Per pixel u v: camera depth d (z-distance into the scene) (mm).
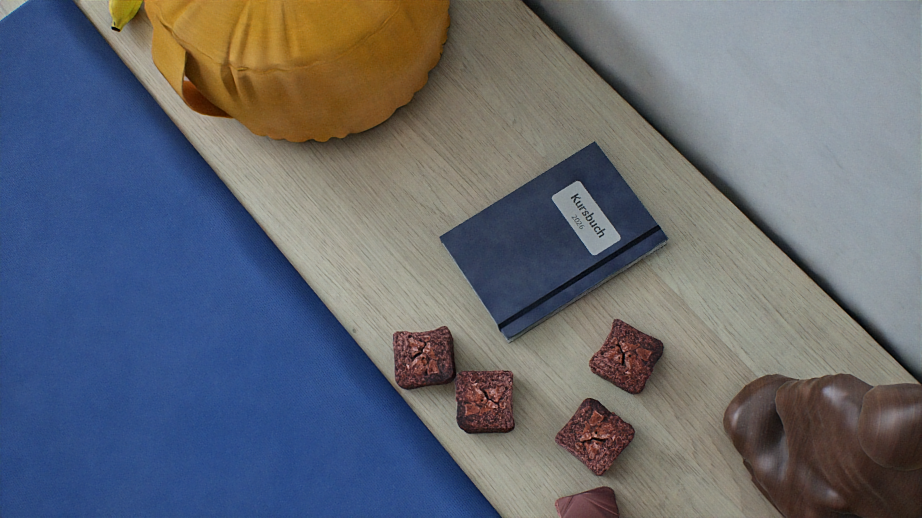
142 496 1053
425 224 1117
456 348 1070
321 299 1103
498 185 1122
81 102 1205
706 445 1013
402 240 1114
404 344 1051
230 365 1086
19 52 1236
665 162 1110
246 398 1073
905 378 1013
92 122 1195
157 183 1162
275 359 1083
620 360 1022
